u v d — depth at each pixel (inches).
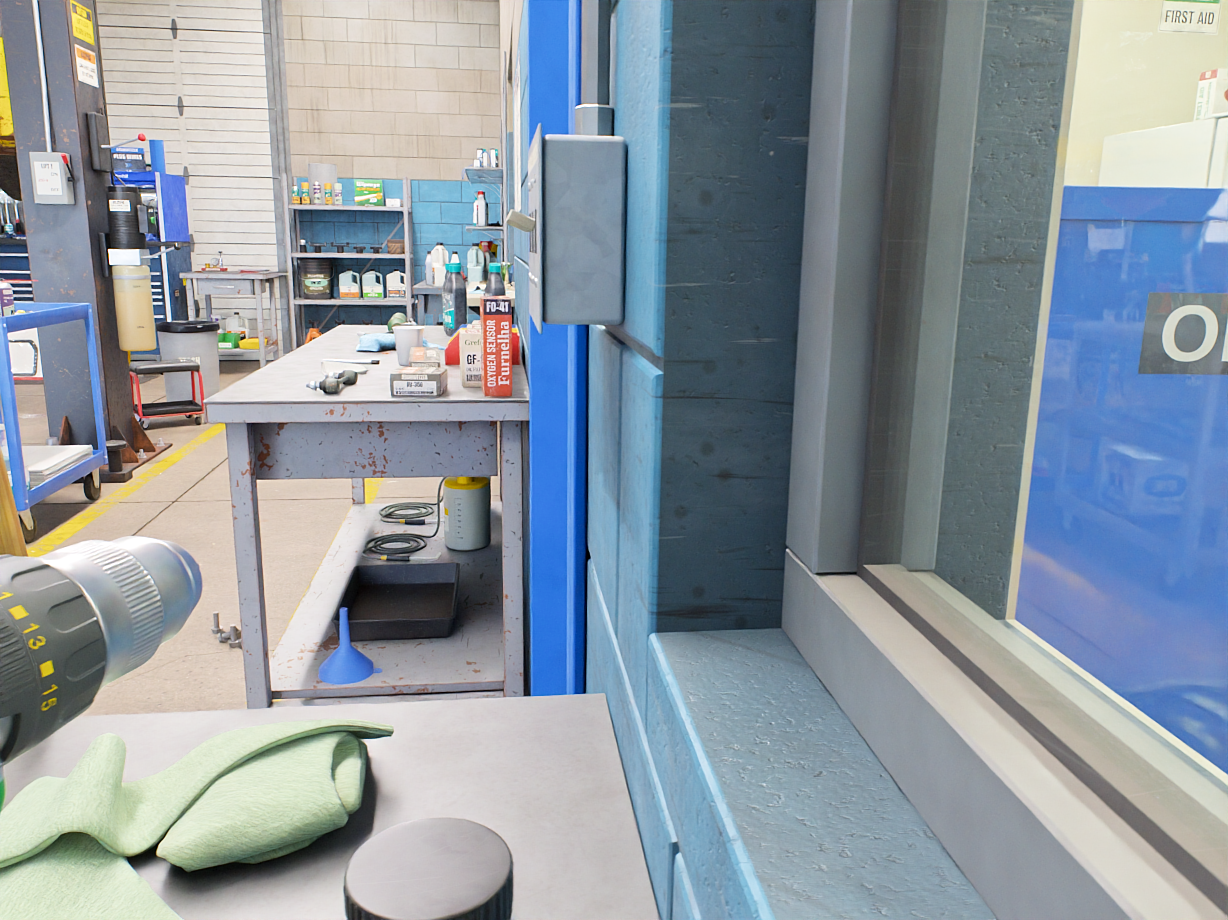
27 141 180.87
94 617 10.79
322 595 104.46
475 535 119.74
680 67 16.87
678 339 17.94
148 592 11.74
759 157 17.39
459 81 355.98
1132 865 9.36
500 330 76.06
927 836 12.71
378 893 12.52
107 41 336.34
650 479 18.61
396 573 107.72
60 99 180.01
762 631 19.35
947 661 13.91
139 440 206.75
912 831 12.81
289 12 343.65
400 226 364.63
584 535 31.78
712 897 13.61
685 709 16.06
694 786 14.74
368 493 179.84
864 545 17.12
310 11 344.44
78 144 182.08
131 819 20.12
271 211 355.74
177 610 12.36
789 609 18.86
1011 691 12.39
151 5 335.62
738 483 18.72
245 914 17.85
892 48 15.54
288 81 348.57
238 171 351.06
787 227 17.74
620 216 21.28
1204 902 8.85
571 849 19.91
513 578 81.05
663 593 19.03
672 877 17.20
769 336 18.15
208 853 18.44
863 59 15.52
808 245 17.43
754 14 16.84
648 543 18.97
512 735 24.45
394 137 357.36
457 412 75.89
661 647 18.51
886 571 16.85
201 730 24.46
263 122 348.49
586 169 20.96
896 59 15.50
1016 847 10.65
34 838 18.43
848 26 15.41
